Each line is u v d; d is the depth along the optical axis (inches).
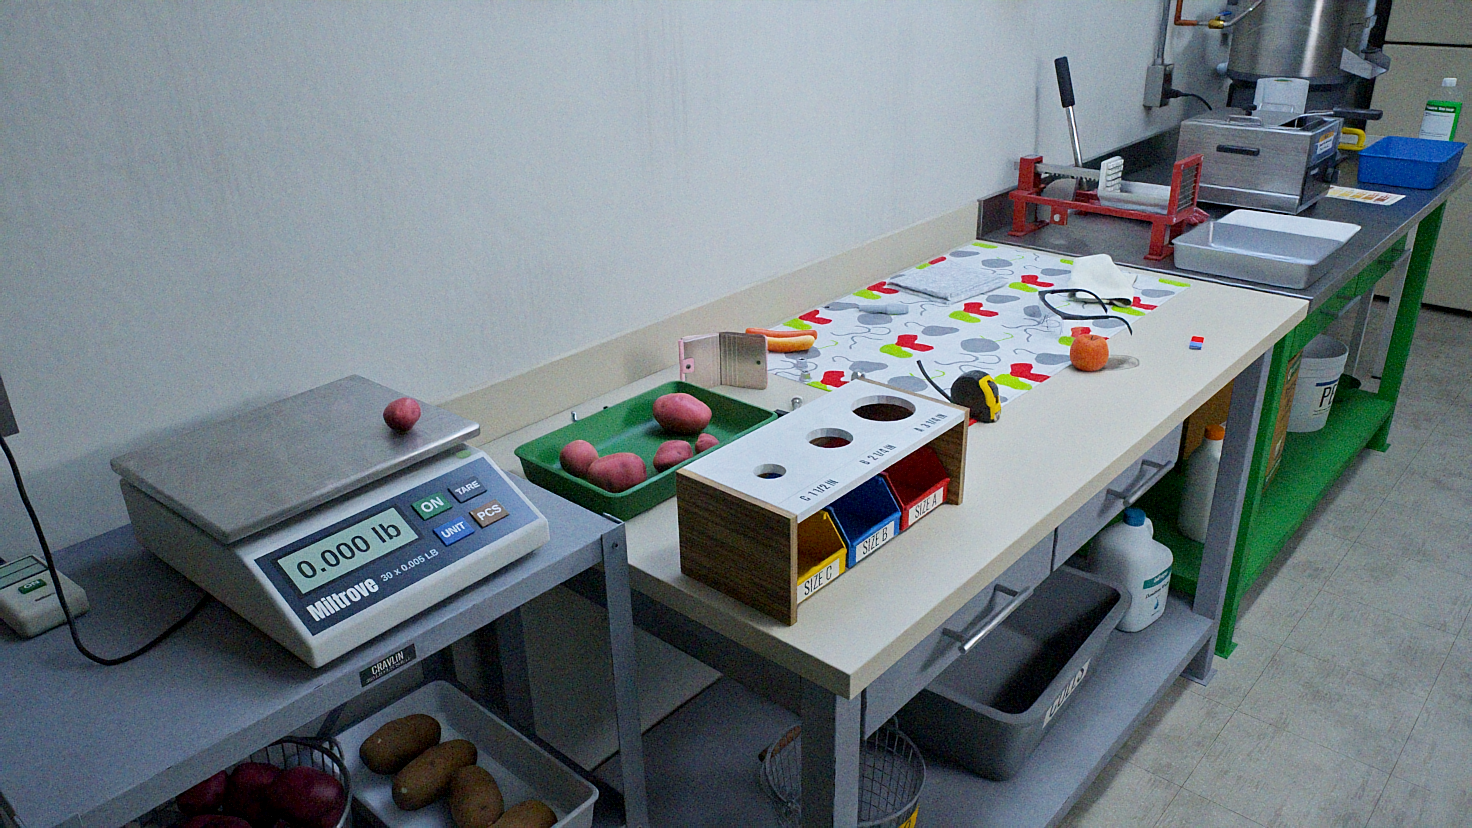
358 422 48.26
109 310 47.55
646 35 66.26
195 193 48.95
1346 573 112.69
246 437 47.12
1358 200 111.37
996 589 56.62
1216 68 138.04
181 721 37.64
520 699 69.27
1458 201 174.62
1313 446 124.58
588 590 61.32
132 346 48.66
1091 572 94.09
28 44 42.76
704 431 64.95
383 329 57.99
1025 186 102.07
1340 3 115.18
